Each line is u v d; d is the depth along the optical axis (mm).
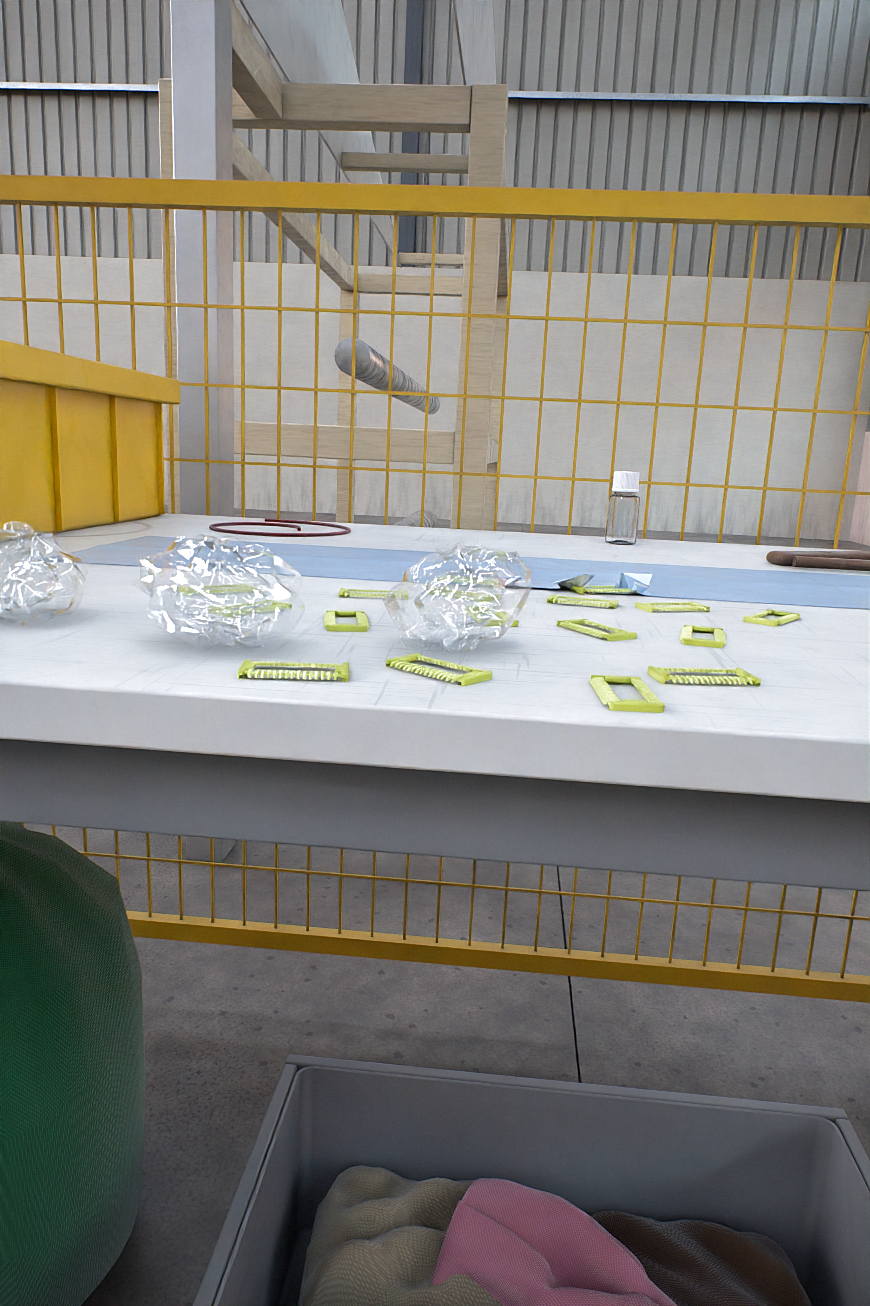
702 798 368
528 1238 857
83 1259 850
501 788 374
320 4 2249
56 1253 815
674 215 1096
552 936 1678
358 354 2210
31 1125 774
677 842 373
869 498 11226
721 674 418
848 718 354
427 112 2012
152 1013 1397
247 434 2208
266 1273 861
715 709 358
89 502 941
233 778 384
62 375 837
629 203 1097
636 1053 1357
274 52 1887
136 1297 933
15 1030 780
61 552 742
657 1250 890
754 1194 955
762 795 365
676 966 1323
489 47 2793
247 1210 783
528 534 1132
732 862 373
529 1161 970
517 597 619
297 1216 999
